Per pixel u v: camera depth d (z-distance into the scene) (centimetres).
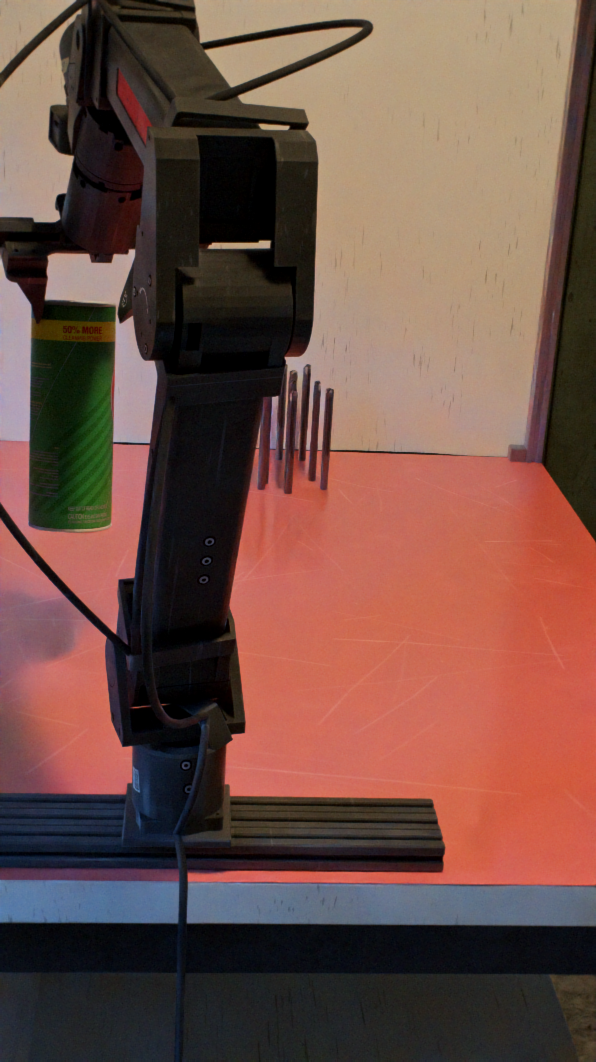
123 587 91.0
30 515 113.9
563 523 158.5
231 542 84.5
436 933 96.2
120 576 137.7
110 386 112.6
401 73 162.7
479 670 123.1
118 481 163.1
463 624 131.8
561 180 165.6
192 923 93.5
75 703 113.5
